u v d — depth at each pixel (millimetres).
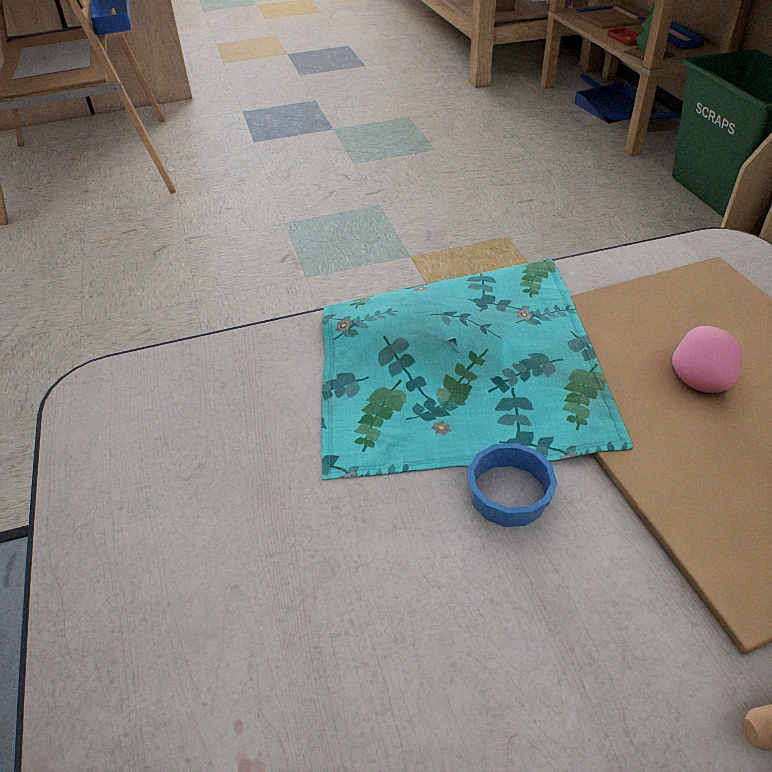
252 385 578
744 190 1624
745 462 492
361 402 558
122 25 1889
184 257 1970
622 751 364
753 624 403
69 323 1766
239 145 2492
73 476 512
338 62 3089
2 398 1571
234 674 401
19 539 1291
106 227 2106
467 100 2731
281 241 2015
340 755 367
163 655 410
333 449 523
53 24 2487
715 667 395
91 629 423
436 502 487
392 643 412
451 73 2951
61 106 2690
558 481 497
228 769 363
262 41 3342
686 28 2350
